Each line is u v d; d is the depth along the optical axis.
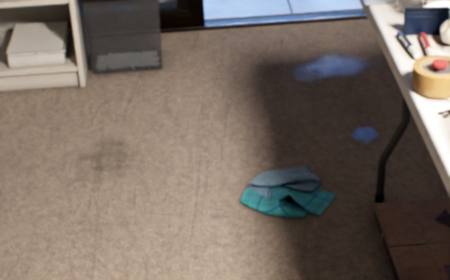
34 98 3.611
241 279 2.617
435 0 2.391
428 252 2.613
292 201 2.932
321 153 3.177
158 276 2.643
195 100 3.543
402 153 3.156
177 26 4.106
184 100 3.546
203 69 3.768
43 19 3.944
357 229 2.796
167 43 3.998
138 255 2.731
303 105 3.474
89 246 2.777
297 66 3.757
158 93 3.604
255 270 2.649
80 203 2.976
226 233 2.806
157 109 3.494
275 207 2.863
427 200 2.831
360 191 2.970
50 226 2.874
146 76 3.735
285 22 4.145
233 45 3.953
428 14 2.185
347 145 3.215
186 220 2.872
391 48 2.158
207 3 4.363
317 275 2.618
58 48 3.625
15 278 2.662
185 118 3.425
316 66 3.750
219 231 2.816
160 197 2.987
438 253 2.607
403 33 2.189
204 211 2.910
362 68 3.717
